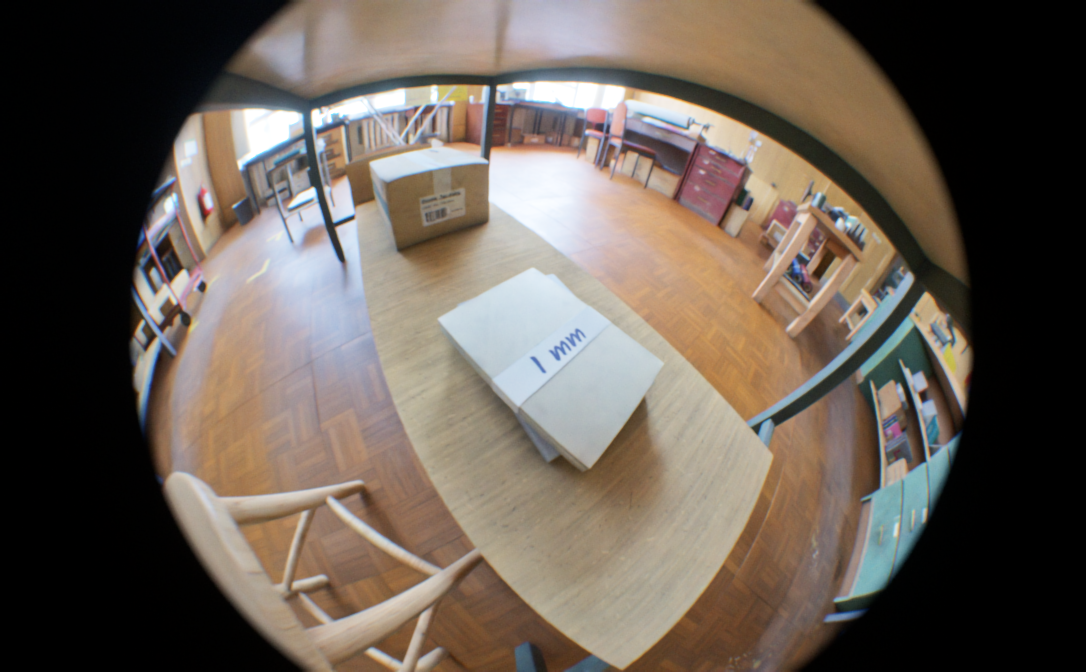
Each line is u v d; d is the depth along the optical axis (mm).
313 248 835
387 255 524
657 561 212
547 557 213
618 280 972
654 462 315
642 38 148
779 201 2626
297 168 1526
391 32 103
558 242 1090
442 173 479
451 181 512
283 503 114
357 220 636
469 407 331
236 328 436
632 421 357
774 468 503
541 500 264
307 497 168
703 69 172
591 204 1534
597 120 2155
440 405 323
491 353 319
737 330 926
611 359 346
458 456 282
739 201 1742
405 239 534
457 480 261
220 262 612
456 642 166
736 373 752
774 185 2755
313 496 183
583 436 266
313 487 300
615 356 350
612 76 356
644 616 150
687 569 198
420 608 109
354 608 139
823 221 613
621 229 1333
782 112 149
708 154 1685
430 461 269
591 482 288
